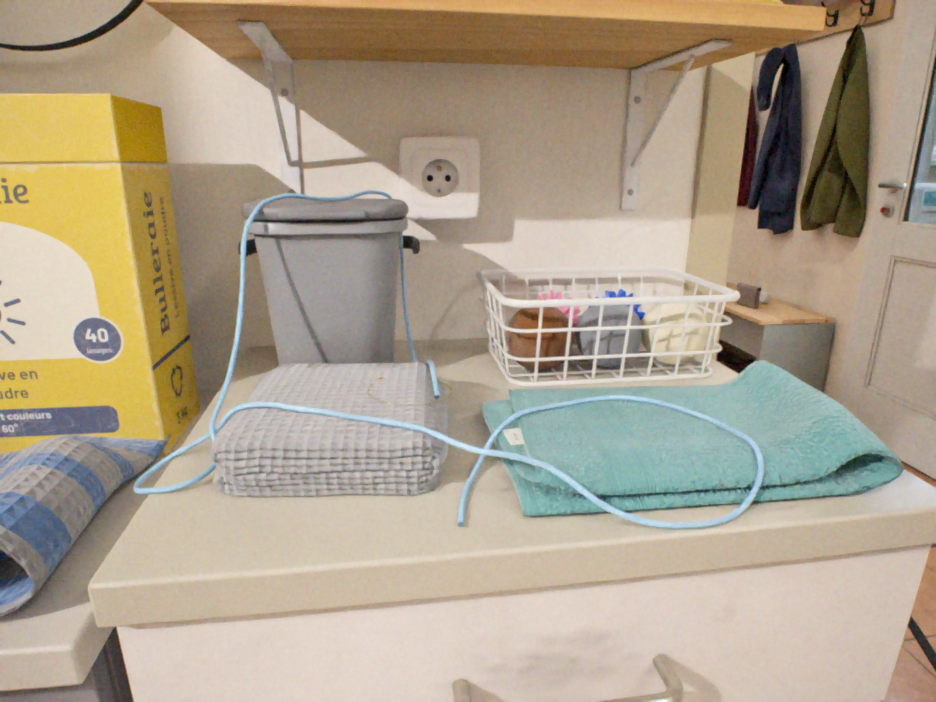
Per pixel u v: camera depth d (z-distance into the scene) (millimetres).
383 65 611
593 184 680
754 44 507
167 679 322
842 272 2581
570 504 347
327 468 359
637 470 364
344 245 496
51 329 477
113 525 421
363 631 331
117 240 464
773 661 387
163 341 525
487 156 654
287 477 359
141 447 496
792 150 2730
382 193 574
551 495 353
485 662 351
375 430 372
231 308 661
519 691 362
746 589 365
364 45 528
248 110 605
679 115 671
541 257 697
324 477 361
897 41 2239
